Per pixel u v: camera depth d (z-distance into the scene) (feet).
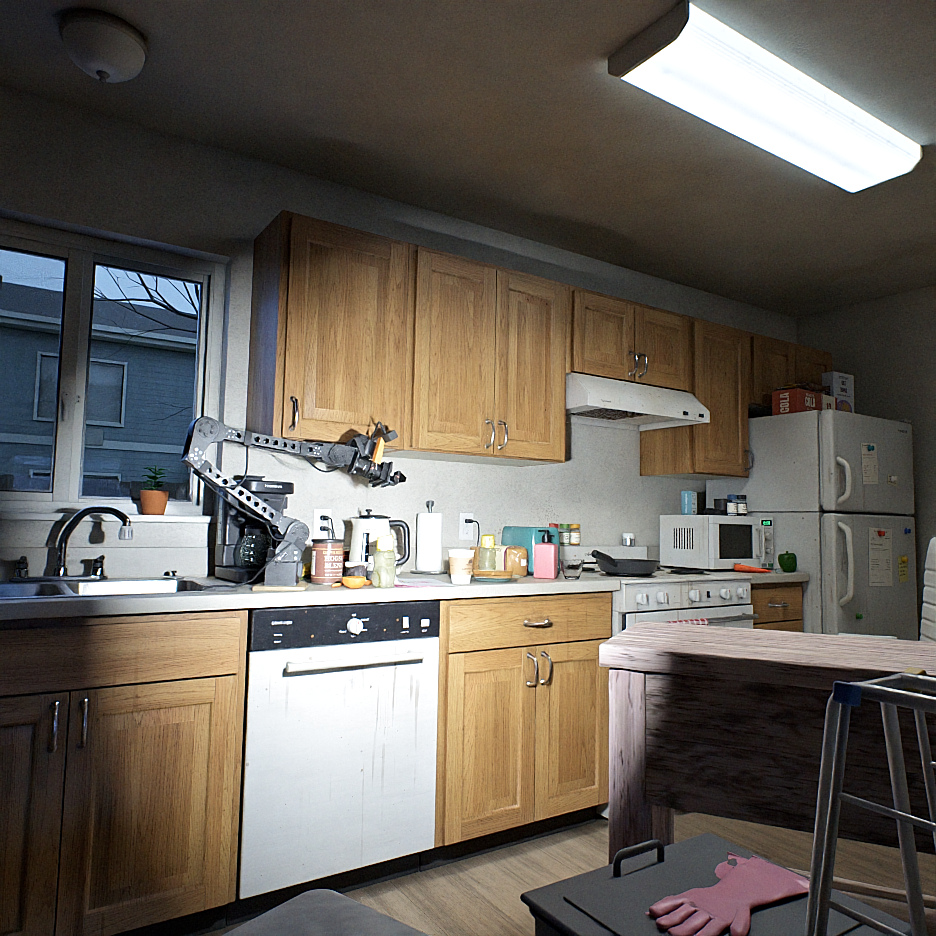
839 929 3.240
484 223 10.415
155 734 5.886
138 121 7.909
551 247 11.213
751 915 3.342
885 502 11.577
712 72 6.461
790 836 8.562
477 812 7.570
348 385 7.992
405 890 7.126
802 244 10.944
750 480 11.968
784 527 11.399
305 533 6.857
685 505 11.339
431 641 7.373
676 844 4.102
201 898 6.007
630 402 9.928
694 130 7.861
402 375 8.447
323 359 7.846
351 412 7.997
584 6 6.016
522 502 10.622
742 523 11.065
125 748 5.759
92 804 5.612
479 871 7.545
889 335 13.199
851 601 10.869
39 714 5.451
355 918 3.753
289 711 6.523
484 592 7.656
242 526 7.722
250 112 7.689
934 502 12.394
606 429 11.647
